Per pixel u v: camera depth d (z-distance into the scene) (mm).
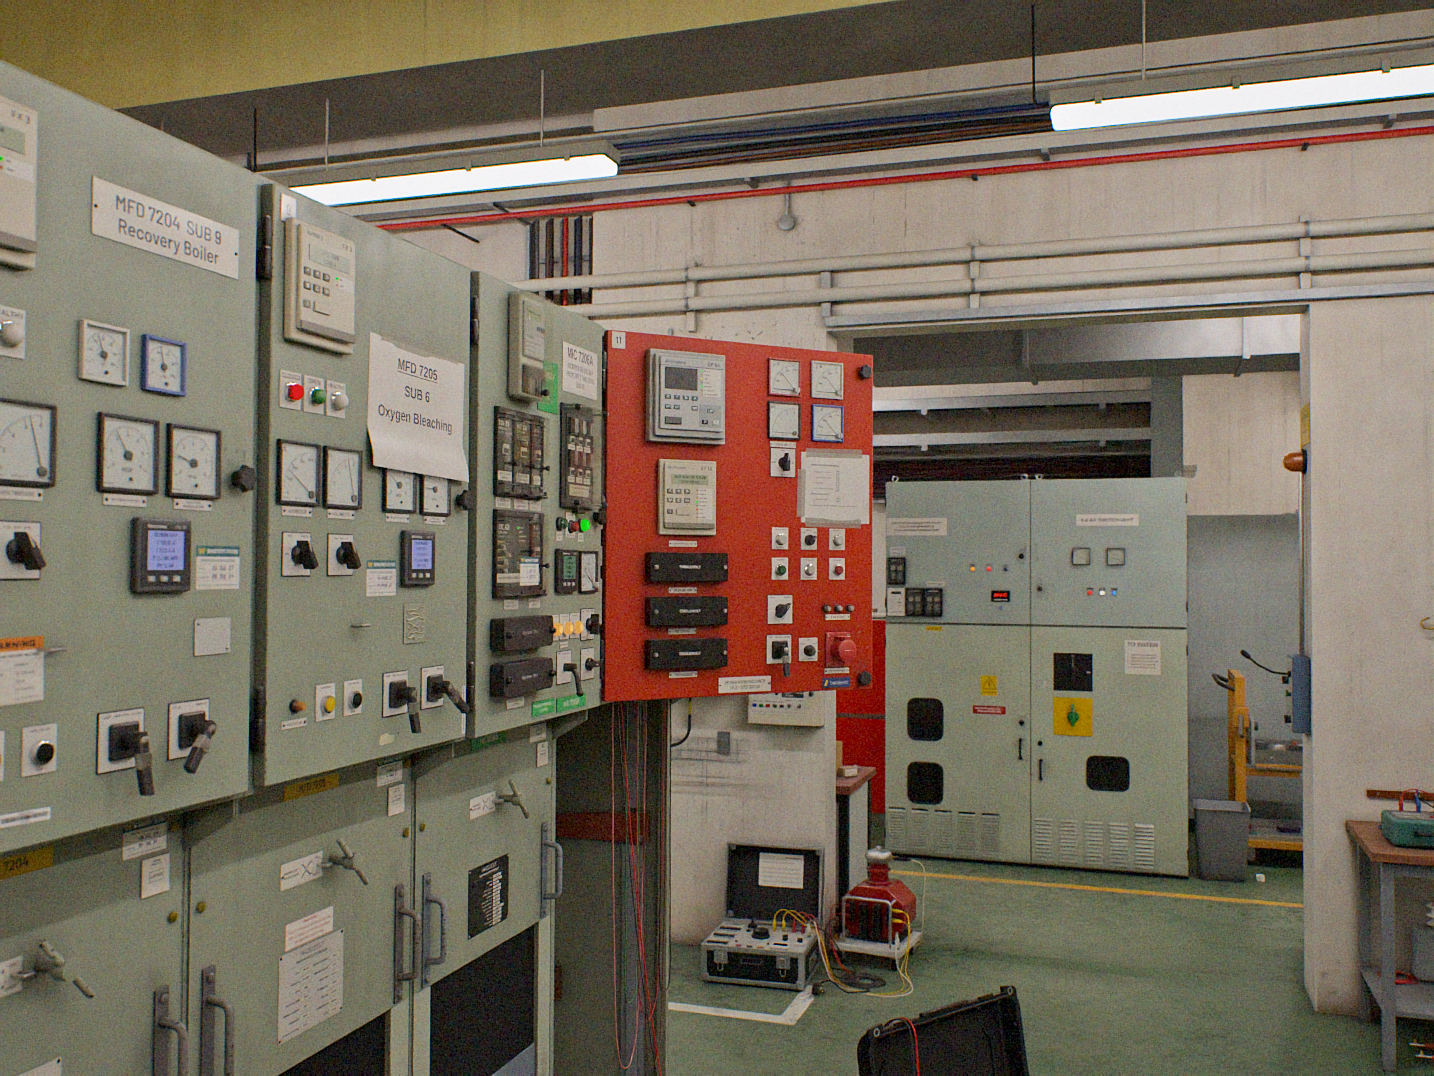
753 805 5967
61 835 1485
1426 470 5100
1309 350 5268
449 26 4522
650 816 3776
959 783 7755
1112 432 8383
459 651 2352
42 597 1460
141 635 1604
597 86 4729
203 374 1712
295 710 1885
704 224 6122
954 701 7777
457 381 2346
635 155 6199
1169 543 7402
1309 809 5319
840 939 5792
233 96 4849
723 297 5974
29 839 1442
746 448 3178
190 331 1689
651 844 3772
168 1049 1813
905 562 7876
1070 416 8888
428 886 2471
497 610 2495
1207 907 6747
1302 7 4031
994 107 5635
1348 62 3664
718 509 3137
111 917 1716
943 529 7825
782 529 3219
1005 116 5624
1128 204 5495
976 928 6335
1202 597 8643
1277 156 5308
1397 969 5040
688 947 5998
